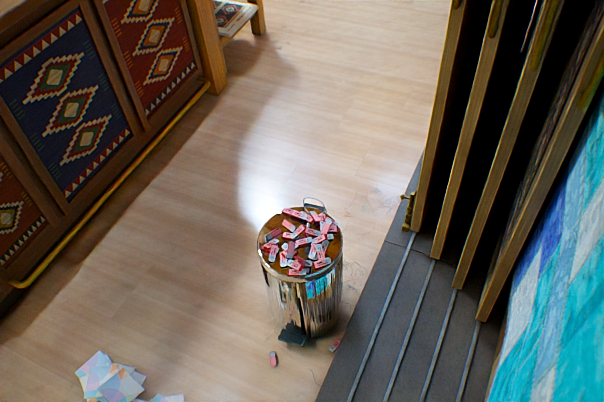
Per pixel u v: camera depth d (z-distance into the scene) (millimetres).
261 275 1826
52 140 1720
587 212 783
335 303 1564
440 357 1493
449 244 1751
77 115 1790
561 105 1006
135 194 2132
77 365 1651
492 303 1437
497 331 1533
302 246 1414
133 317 1752
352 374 1479
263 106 2457
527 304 1089
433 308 1598
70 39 1663
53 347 1698
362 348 1528
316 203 2031
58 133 1735
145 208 2077
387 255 1739
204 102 2508
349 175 2119
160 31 2063
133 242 1966
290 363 1606
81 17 1677
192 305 1767
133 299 1799
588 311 601
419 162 2016
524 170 1453
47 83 1631
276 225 1469
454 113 1727
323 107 2421
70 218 1915
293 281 1373
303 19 2952
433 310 1593
